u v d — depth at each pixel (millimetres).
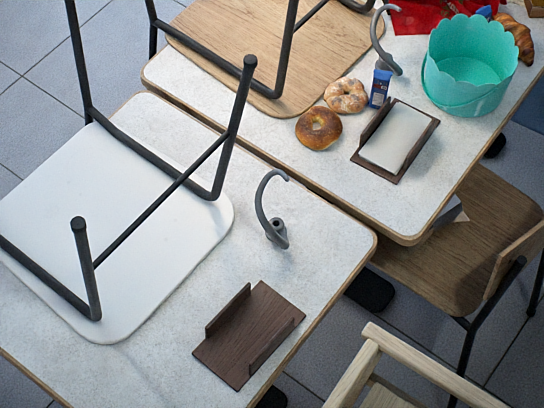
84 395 1746
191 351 1794
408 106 2117
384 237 2225
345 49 2226
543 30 2268
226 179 2026
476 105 2077
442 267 2218
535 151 2965
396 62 2215
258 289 1862
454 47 2199
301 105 2128
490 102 2081
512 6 2317
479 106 2082
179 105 2166
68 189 2003
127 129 2110
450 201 2218
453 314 2150
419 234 1940
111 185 2007
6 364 2571
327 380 2531
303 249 1922
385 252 2244
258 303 1844
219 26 2275
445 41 2178
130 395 1745
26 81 3165
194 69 2211
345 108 2113
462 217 2233
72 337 1815
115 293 1856
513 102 2139
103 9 3358
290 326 1785
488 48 2173
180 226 1945
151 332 1819
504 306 2652
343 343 2593
